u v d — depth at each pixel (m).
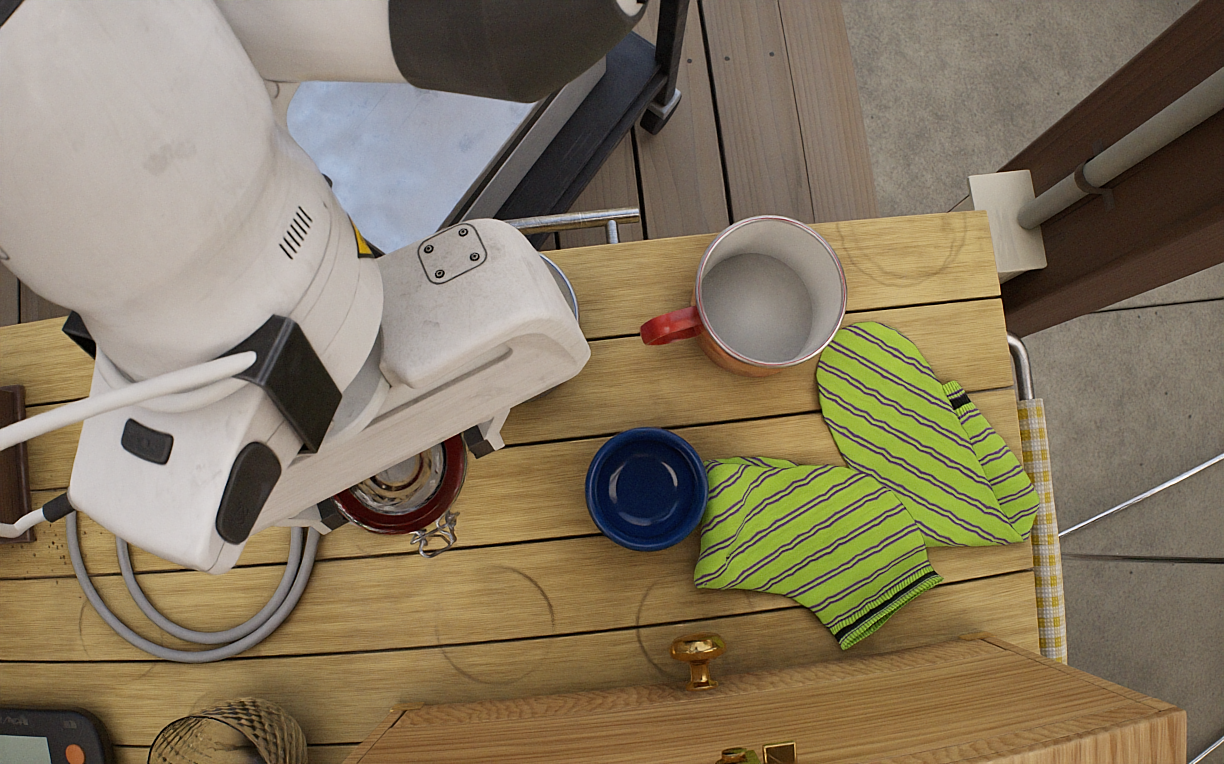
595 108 1.165
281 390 0.264
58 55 0.174
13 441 0.237
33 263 0.211
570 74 0.259
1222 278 1.379
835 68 1.405
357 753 0.474
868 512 0.599
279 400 0.265
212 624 0.598
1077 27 1.419
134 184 0.204
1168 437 1.355
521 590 0.600
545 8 0.227
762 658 0.595
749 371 0.574
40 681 0.593
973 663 0.515
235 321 0.257
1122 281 0.672
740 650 0.596
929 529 0.589
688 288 0.617
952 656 0.542
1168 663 1.322
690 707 0.514
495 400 0.397
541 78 0.251
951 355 0.613
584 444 0.608
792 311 0.612
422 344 0.344
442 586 0.600
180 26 0.201
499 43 0.231
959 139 1.399
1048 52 1.414
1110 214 0.595
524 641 0.597
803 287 0.613
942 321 0.615
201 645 0.596
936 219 0.622
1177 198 0.510
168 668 0.594
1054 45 1.415
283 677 0.594
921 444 0.600
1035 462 0.656
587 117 1.164
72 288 0.221
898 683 0.500
